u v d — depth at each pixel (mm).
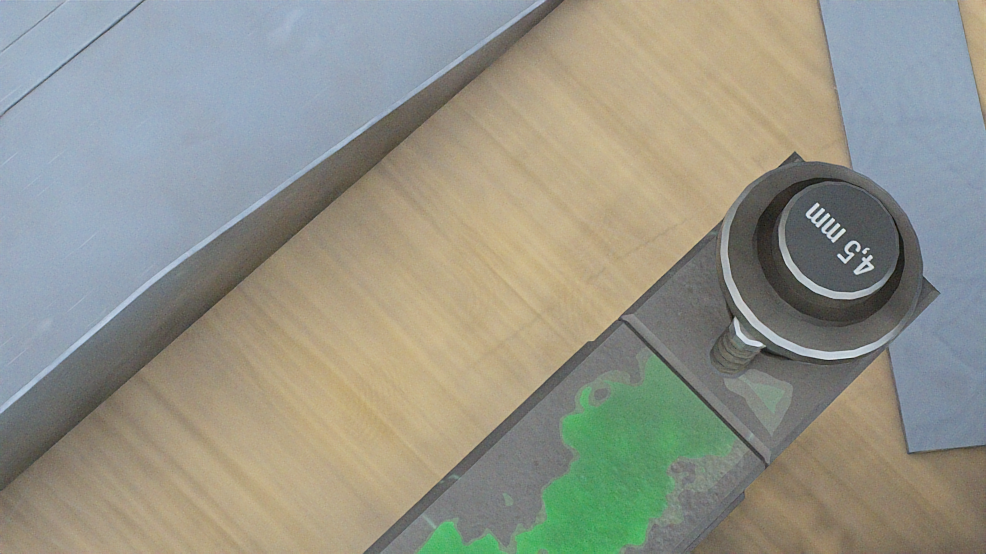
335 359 480
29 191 480
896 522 487
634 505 348
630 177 502
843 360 342
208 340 477
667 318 358
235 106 493
